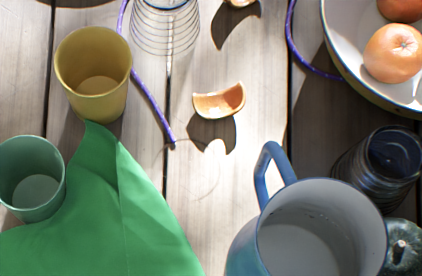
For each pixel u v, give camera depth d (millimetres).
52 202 761
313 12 867
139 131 856
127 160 827
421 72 838
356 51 846
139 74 871
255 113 849
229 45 868
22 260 836
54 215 808
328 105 843
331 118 840
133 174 827
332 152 831
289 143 849
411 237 757
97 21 889
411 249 754
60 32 890
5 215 850
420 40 800
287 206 724
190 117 854
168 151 849
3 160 785
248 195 830
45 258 834
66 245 835
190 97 859
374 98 774
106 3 893
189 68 867
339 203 652
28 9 900
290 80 859
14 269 835
